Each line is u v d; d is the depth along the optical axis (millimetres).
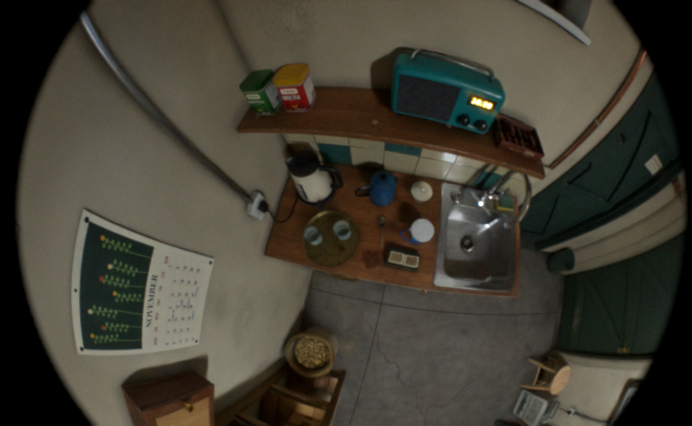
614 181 457
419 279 764
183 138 354
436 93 376
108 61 93
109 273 194
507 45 278
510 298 1428
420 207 865
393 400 1236
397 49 401
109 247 200
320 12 330
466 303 1478
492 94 323
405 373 1324
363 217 871
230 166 571
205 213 497
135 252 269
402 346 1415
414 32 344
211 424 305
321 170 740
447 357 1332
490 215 856
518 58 294
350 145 821
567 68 225
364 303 1569
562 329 1135
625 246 554
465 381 1217
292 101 492
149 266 307
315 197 846
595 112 259
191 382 332
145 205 296
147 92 226
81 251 127
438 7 264
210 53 345
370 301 1570
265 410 802
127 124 207
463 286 730
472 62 303
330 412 748
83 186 132
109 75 116
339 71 503
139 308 262
